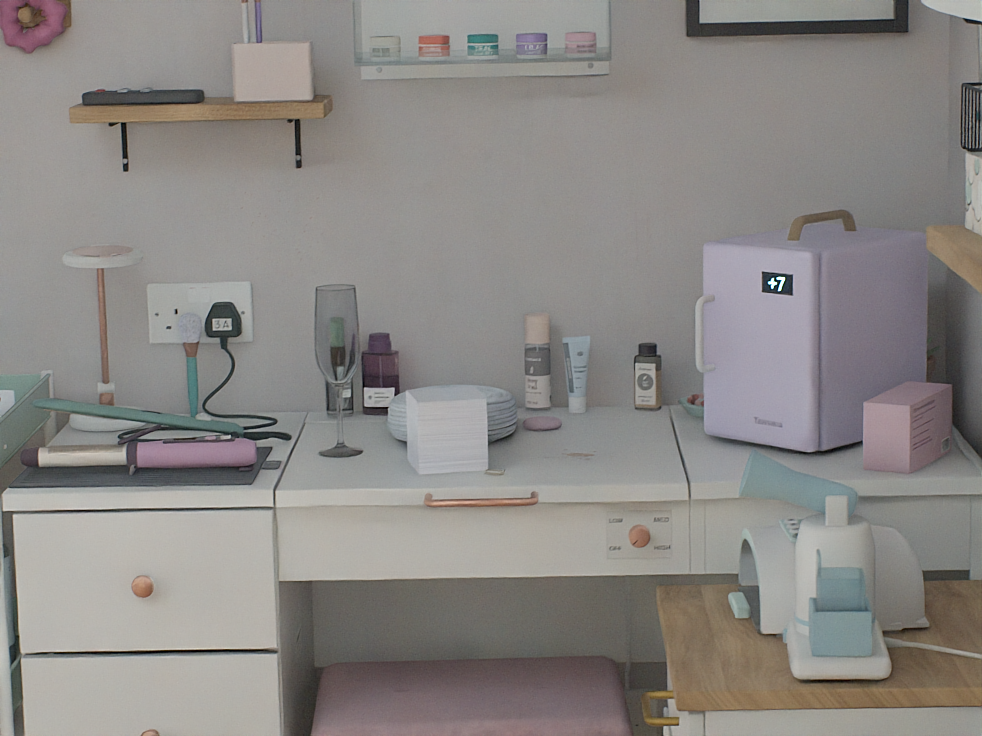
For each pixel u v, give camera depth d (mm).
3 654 3092
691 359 3443
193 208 3418
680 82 3375
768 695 2546
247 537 2983
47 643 3011
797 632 2645
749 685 2563
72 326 3450
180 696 3021
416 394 3073
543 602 3447
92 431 3338
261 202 3414
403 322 3441
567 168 3399
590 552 2999
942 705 2545
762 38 3363
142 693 3021
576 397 3390
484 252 3422
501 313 3436
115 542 2987
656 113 3383
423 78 3380
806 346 3044
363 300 3436
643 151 3393
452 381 3455
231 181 3410
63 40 3379
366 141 3397
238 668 3013
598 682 3205
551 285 3428
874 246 3106
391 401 3236
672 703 2859
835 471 3002
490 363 3449
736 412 3141
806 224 3407
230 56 3379
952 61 3335
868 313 3112
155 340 3442
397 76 3376
